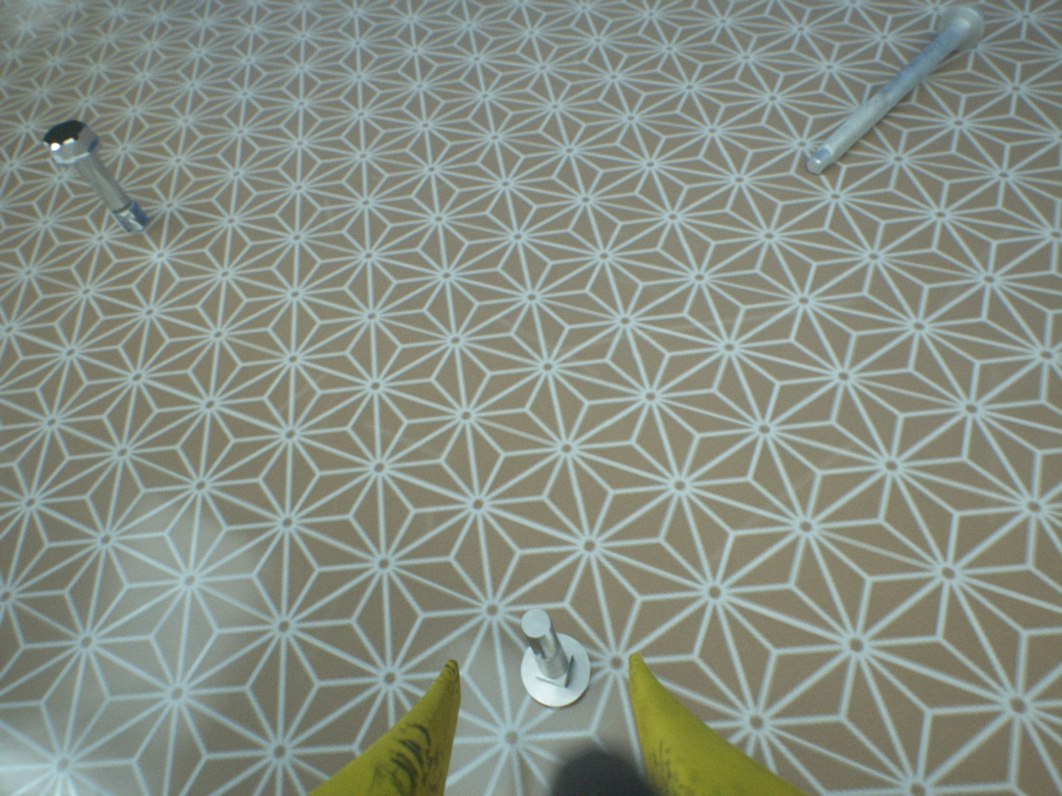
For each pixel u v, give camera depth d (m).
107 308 0.390
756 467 0.285
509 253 0.372
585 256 0.363
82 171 0.384
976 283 0.321
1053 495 0.263
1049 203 0.341
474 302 0.356
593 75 0.451
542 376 0.325
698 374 0.314
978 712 0.227
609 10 0.491
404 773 0.135
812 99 0.408
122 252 0.416
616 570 0.269
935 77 0.405
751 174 0.380
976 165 0.362
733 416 0.300
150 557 0.300
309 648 0.269
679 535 0.274
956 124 0.381
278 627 0.275
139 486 0.321
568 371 0.324
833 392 0.300
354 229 0.399
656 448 0.296
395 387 0.333
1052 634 0.237
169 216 0.429
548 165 0.407
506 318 0.347
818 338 0.316
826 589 0.255
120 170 0.463
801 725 0.232
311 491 0.307
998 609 0.244
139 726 0.261
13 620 0.292
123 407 0.349
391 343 0.348
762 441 0.291
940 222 0.344
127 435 0.338
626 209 0.378
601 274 0.355
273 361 0.352
